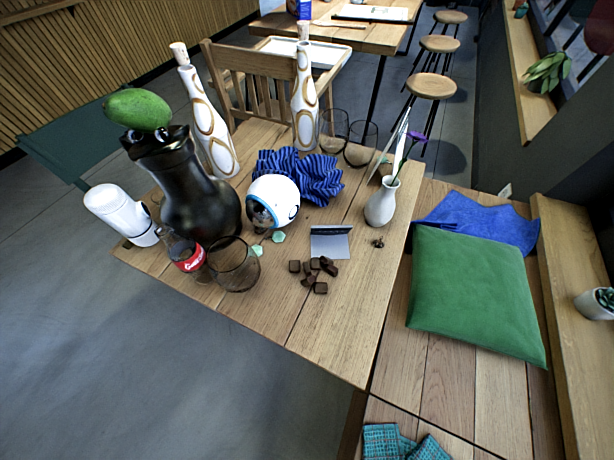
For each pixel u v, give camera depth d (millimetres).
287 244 505
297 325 412
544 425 554
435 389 596
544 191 885
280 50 1122
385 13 1332
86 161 750
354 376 369
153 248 502
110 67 2100
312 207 562
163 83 2486
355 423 713
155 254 494
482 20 3376
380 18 1259
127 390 971
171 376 998
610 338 611
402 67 2651
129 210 420
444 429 567
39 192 1609
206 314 1141
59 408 940
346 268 473
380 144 1872
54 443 880
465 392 592
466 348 647
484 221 860
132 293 1203
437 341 658
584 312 633
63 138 692
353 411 791
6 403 950
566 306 658
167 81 2511
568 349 598
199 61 2790
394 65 2682
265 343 1066
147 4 2204
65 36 1777
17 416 926
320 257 462
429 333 671
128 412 930
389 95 2304
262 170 529
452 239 737
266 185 446
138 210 437
